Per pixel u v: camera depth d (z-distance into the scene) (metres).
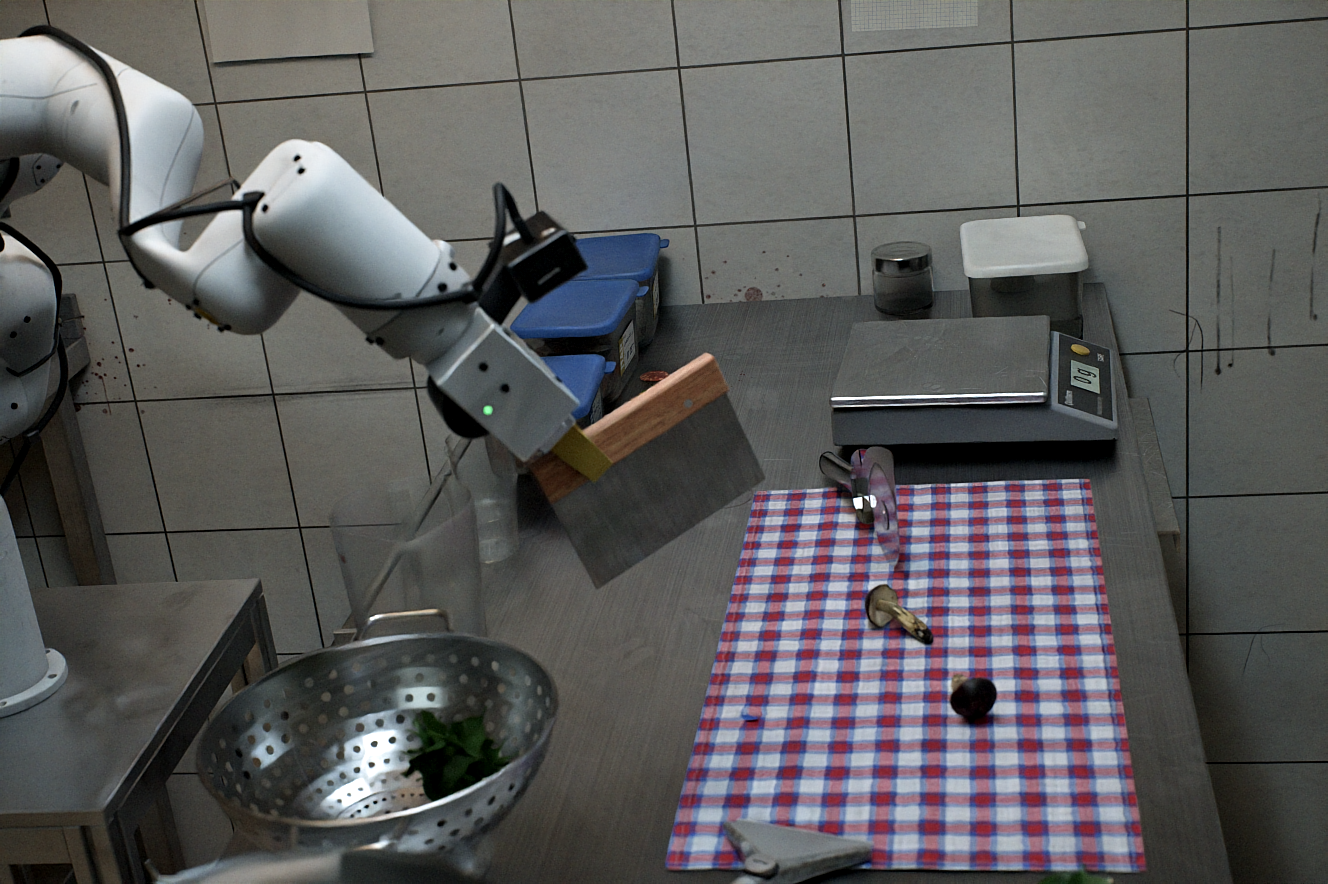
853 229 2.330
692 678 1.506
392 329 1.217
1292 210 2.241
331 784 1.415
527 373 1.225
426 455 2.541
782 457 1.901
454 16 2.298
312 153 1.201
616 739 1.432
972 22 2.209
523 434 1.238
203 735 1.267
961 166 2.279
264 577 2.654
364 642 1.372
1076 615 1.532
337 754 1.455
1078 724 1.379
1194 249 2.277
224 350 2.523
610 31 2.277
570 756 1.416
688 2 2.249
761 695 1.467
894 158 2.287
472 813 1.184
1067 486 1.763
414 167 2.382
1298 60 2.173
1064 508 1.720
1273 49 2.172
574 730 1.451
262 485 2.596
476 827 1.198
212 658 1.778
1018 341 1.950
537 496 1.876
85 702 1.706
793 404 2.032
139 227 1.229
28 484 2.651
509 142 2.351
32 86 1.342
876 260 2.247
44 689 1.718
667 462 1.350
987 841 1.258
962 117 2.255
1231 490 2.391
